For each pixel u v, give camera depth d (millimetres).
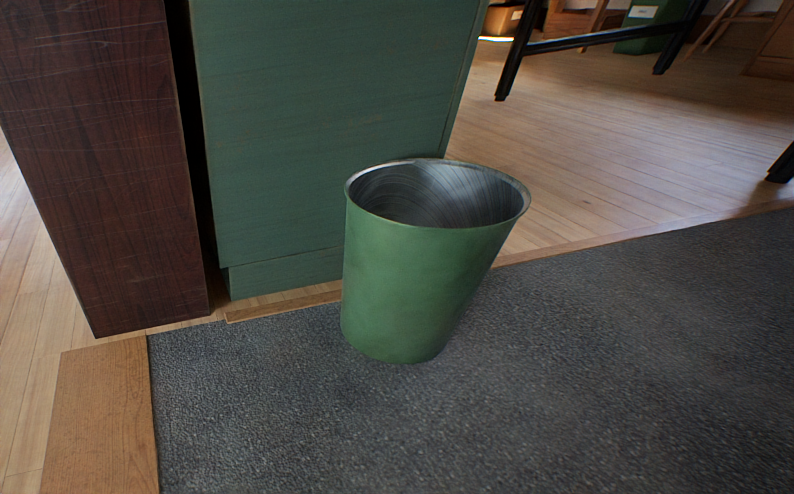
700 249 891
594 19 2316
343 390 693
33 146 584
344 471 583
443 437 608
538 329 756
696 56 2123
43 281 1056
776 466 530
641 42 2206
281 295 912
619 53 2321
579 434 591
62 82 539
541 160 1326
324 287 919
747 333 702
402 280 592
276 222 794
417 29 615
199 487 586
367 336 716
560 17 2721
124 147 610
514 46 1725
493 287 861
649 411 608
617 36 1769
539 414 622
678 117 1496
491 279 882
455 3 602
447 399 659
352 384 701
